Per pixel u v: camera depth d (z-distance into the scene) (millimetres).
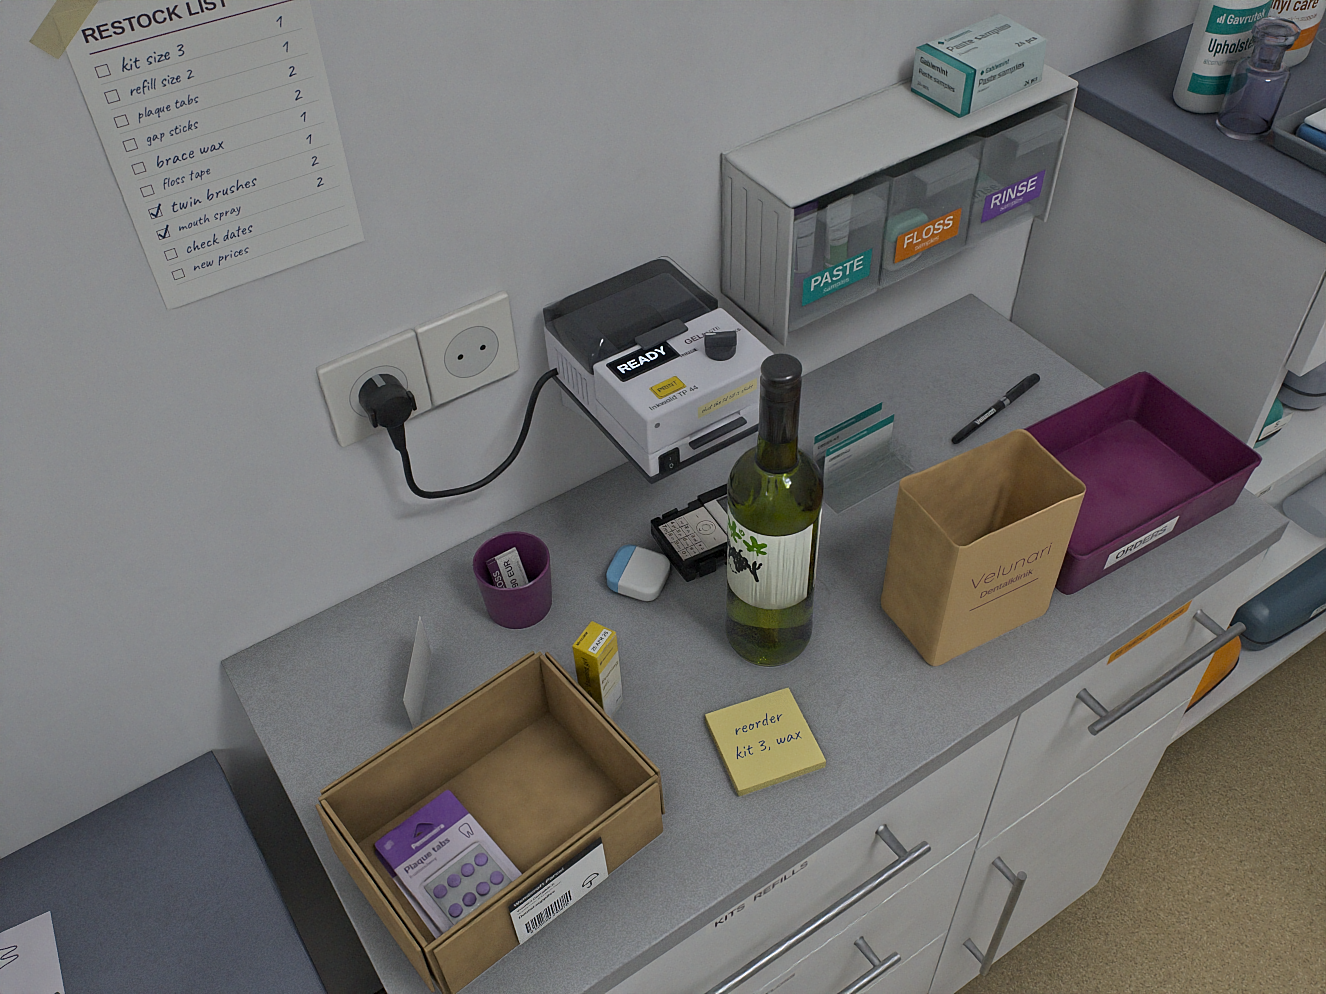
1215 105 1184
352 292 921
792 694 1032
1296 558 1703
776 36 1004
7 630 931
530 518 1180
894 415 1262
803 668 1050
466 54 854
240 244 842
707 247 1110
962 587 970
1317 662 2059
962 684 1033
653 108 977
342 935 1481
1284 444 1466
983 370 1306
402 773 931
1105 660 1107
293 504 1016
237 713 1133
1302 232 1101
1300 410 1505
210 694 1098
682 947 942
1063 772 1258
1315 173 1117
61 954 1010
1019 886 1292
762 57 1009
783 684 1039
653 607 1100
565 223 998
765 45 1003
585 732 966
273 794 1237
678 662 1058
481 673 1057
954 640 1028
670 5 926
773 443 881
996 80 1071
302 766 999
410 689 997
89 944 1015
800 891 1019
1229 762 1934
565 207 988
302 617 1104
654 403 942
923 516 960
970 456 1005
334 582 1100
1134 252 1276
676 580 1121
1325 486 1733
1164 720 1365
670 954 937
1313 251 1099
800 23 1010
